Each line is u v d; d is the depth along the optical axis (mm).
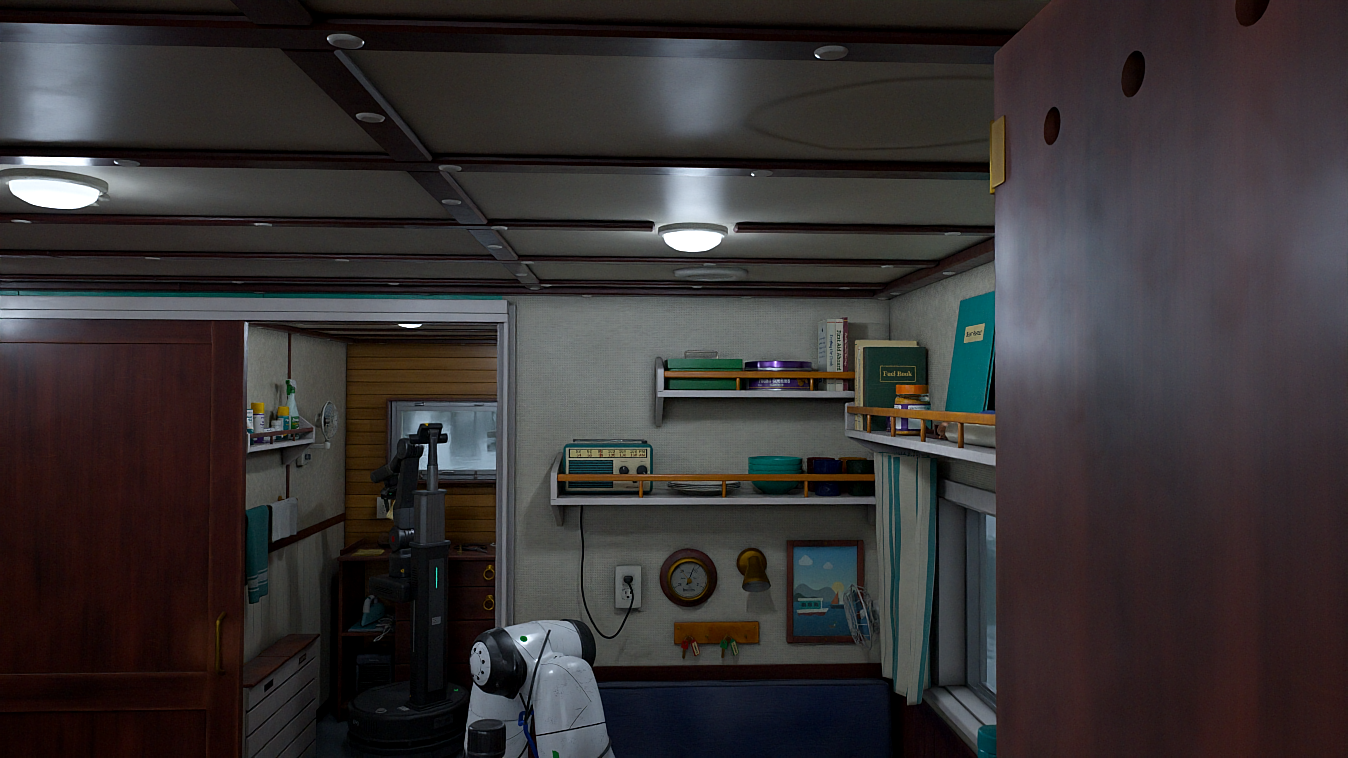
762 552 2653
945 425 1843
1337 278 319
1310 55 333
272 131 1067
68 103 966
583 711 1434
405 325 3668
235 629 2525
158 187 1362
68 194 1282
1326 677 323
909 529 2157
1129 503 453
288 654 3957
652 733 2522
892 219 1589
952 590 2195
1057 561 530
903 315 2548
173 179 1310
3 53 824
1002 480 609
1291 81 342
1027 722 569
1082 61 503
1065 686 519
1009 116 601
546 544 2622
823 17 738
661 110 982
